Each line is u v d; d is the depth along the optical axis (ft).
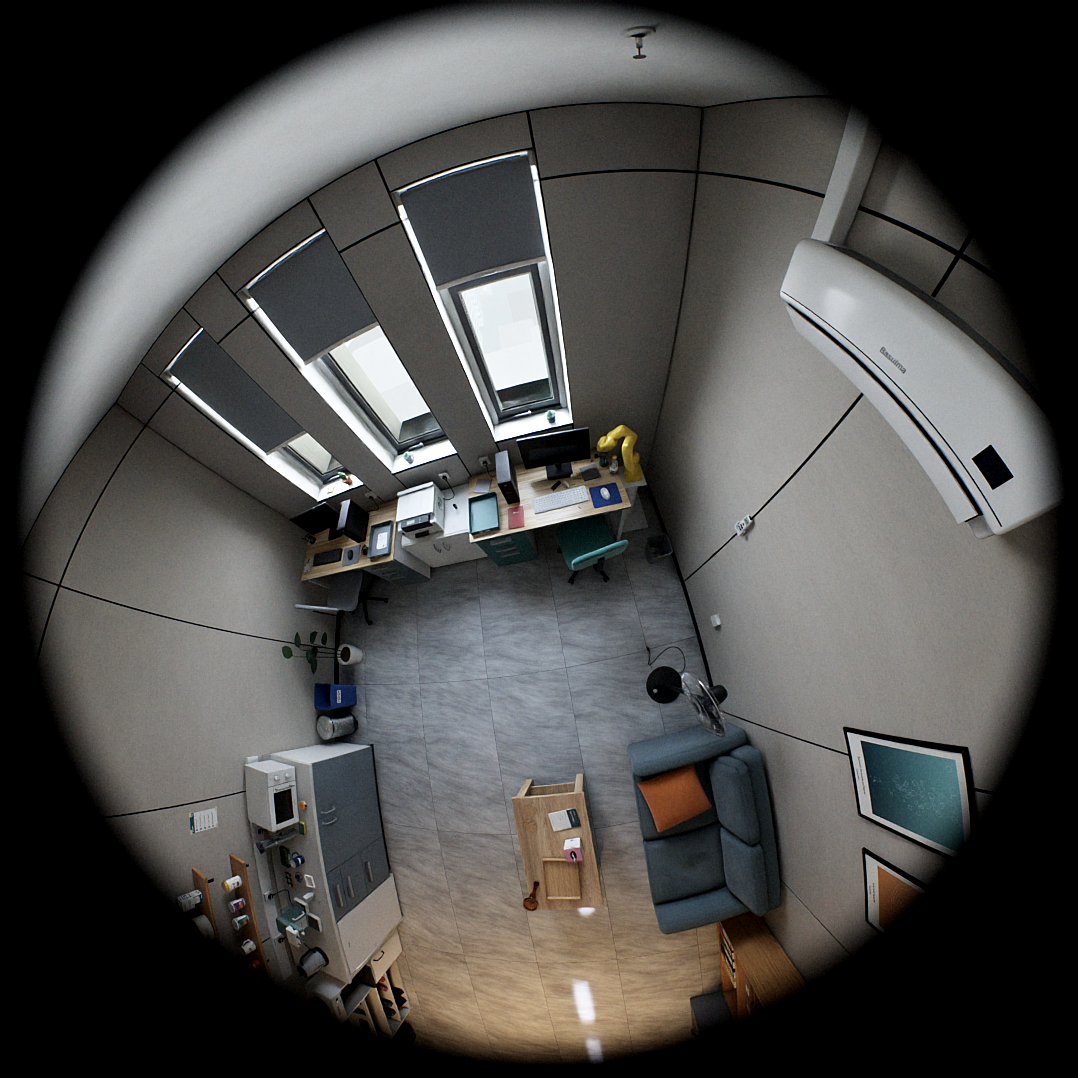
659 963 2.917
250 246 1.958
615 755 6.291
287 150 0.695
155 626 3.093
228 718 4.125
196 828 2.126
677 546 7.938
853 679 2.119
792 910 1.935
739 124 1.180
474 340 5.149
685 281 3.767
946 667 1.022
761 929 2.313
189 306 2.109
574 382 5.785
